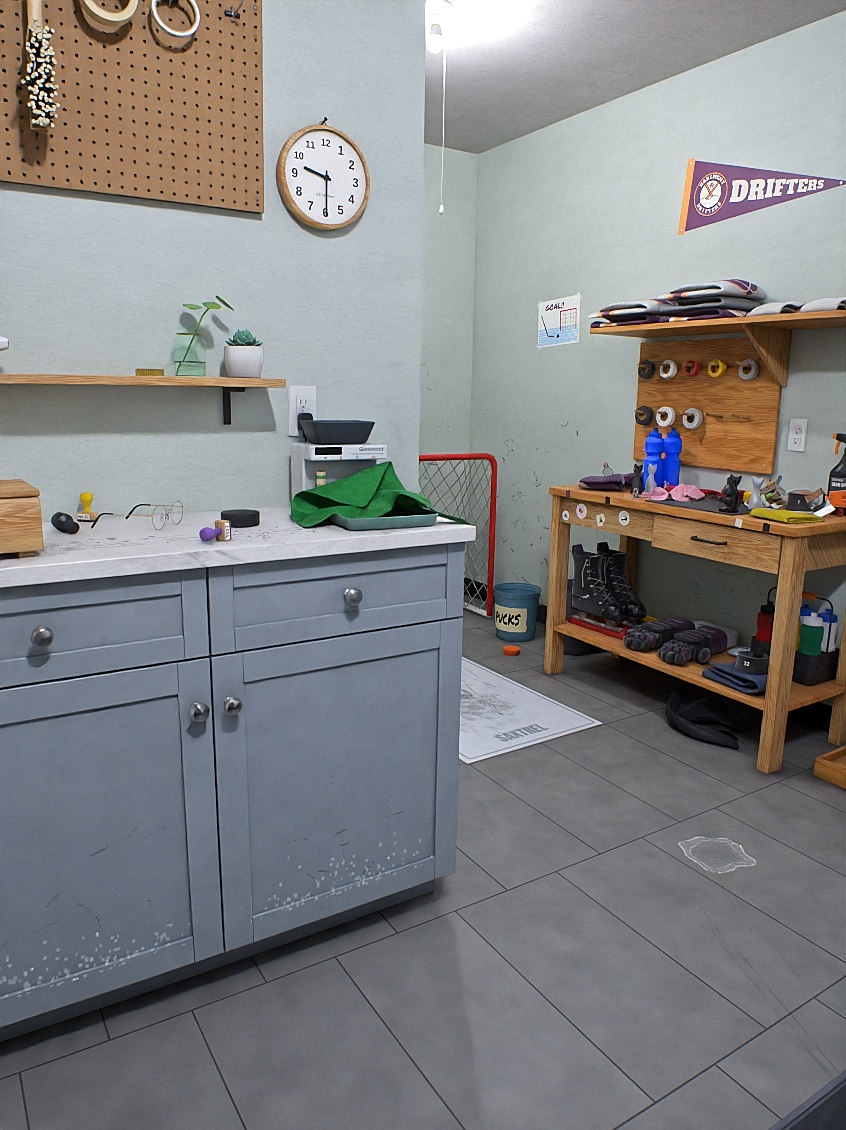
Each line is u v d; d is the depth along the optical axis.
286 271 1.763
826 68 2.590
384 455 1.772
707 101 2.999
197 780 1.416
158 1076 1.340
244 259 1.708
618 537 3.629
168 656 1.348
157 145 1.553
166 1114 1.266
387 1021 1.480
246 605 1.414
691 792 2.380
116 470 1.647
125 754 1.344
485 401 4.392
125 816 1.363
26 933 1.306
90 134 1.486
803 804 2.312
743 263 2.942
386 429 1.969
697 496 2.859
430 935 1.727
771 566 2.419
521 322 4.069
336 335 1.854
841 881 1.933
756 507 2.631
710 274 3.072
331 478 1.778
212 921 1.483
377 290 1.888
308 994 1.544
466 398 4.488
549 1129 1.256
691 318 2.813
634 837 2.130
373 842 1.658
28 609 1.216
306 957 1.649
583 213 3.621
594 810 2.270
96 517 1.596
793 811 2.271
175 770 1.397
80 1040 1.410
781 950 1.685
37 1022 1.428
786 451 2.869
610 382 3.581
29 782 1.267
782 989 1.569
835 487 2.583
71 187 1.486
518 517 4.239
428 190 4.128
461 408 4.483
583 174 3.596
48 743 1.273
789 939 1.720
